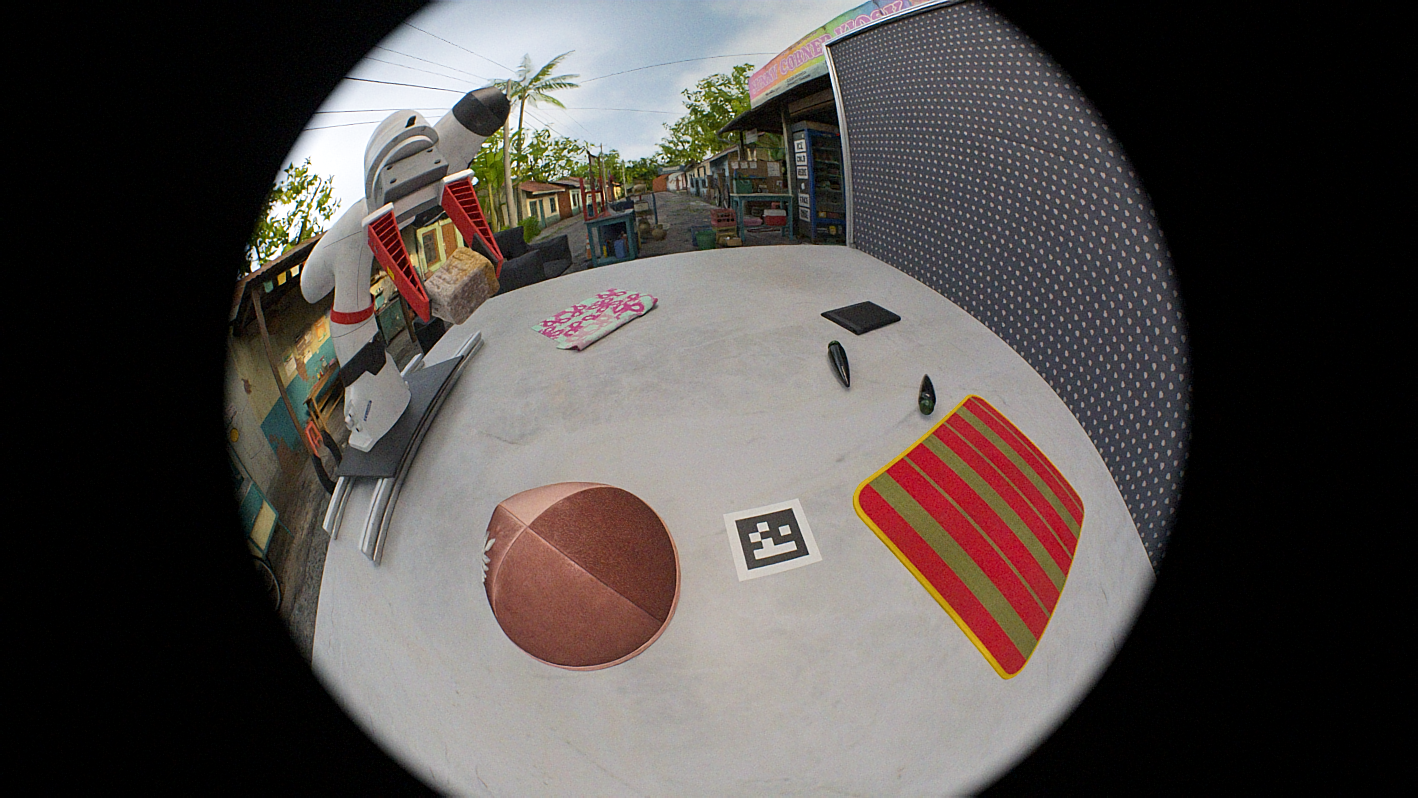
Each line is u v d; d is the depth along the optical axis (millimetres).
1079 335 207
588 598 152
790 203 4457
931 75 224
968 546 176
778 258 839
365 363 248
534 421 359
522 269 1815
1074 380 238
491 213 8282
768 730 100
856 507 236
